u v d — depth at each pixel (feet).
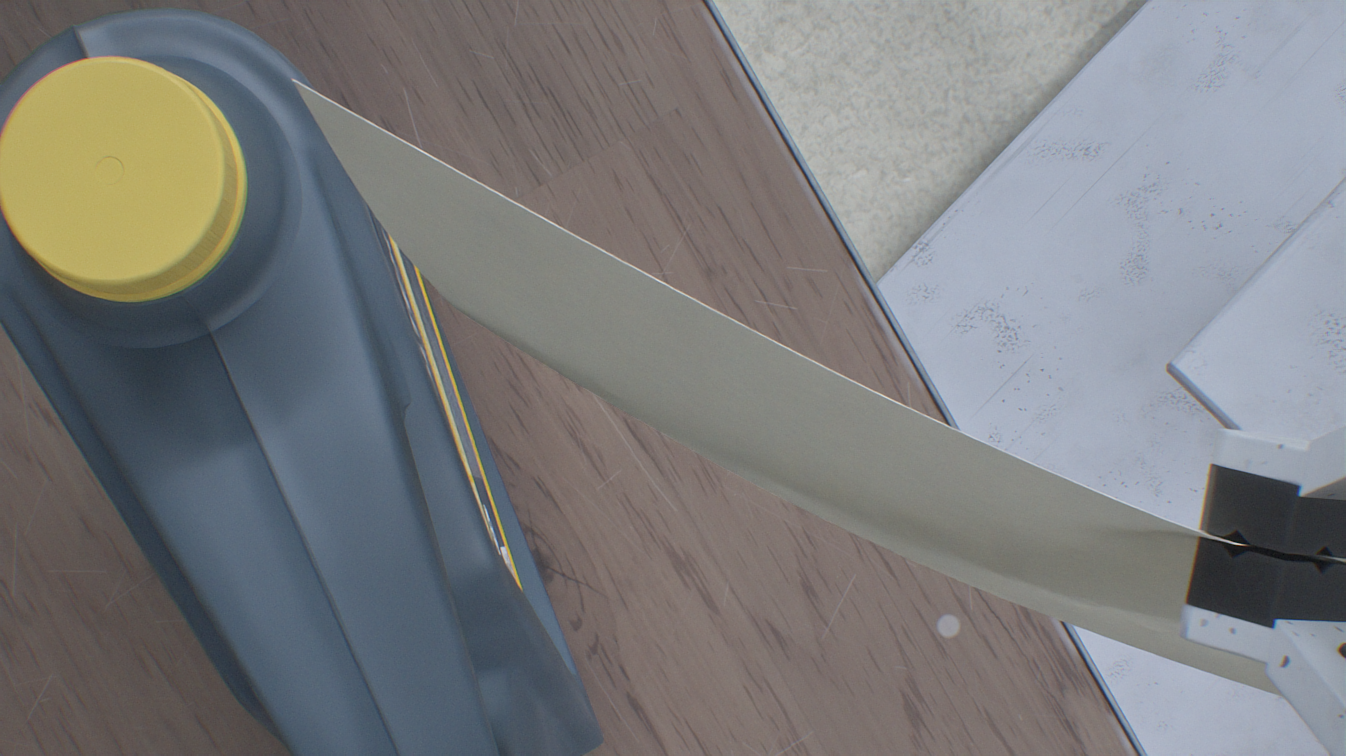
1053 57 5.912
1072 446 5.845
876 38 5.911
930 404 2.999
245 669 2.167
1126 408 5.848
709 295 3.000
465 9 3.007
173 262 2.047
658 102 3.005
